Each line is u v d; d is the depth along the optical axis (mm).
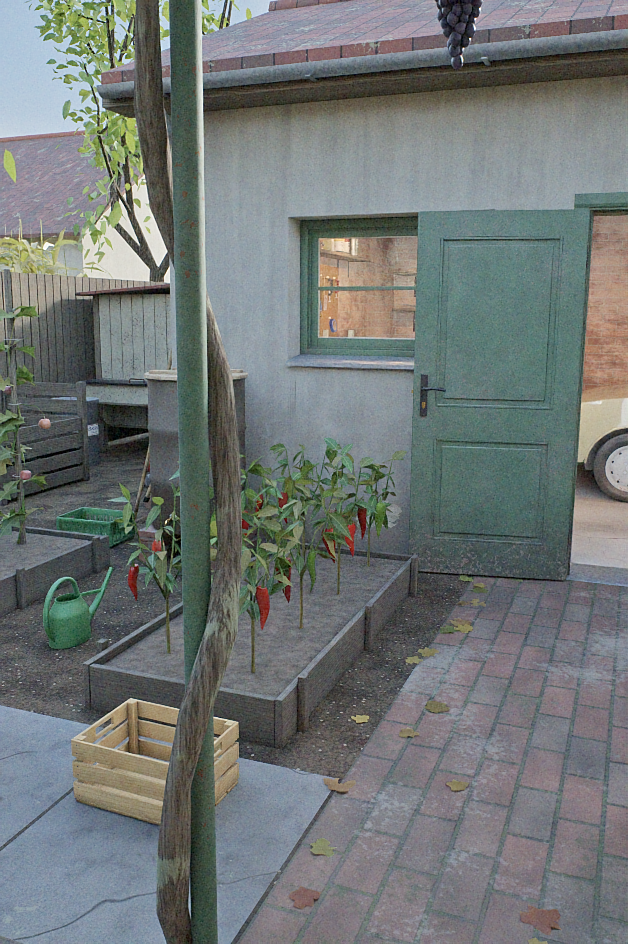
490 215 4309
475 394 4498
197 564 1344
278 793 2558
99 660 3118
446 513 4650
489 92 4355
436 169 4522
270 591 2962
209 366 1328
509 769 2700
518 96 4308
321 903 2079
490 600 4299
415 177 4570
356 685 3307
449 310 4442
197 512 1328
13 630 3849
